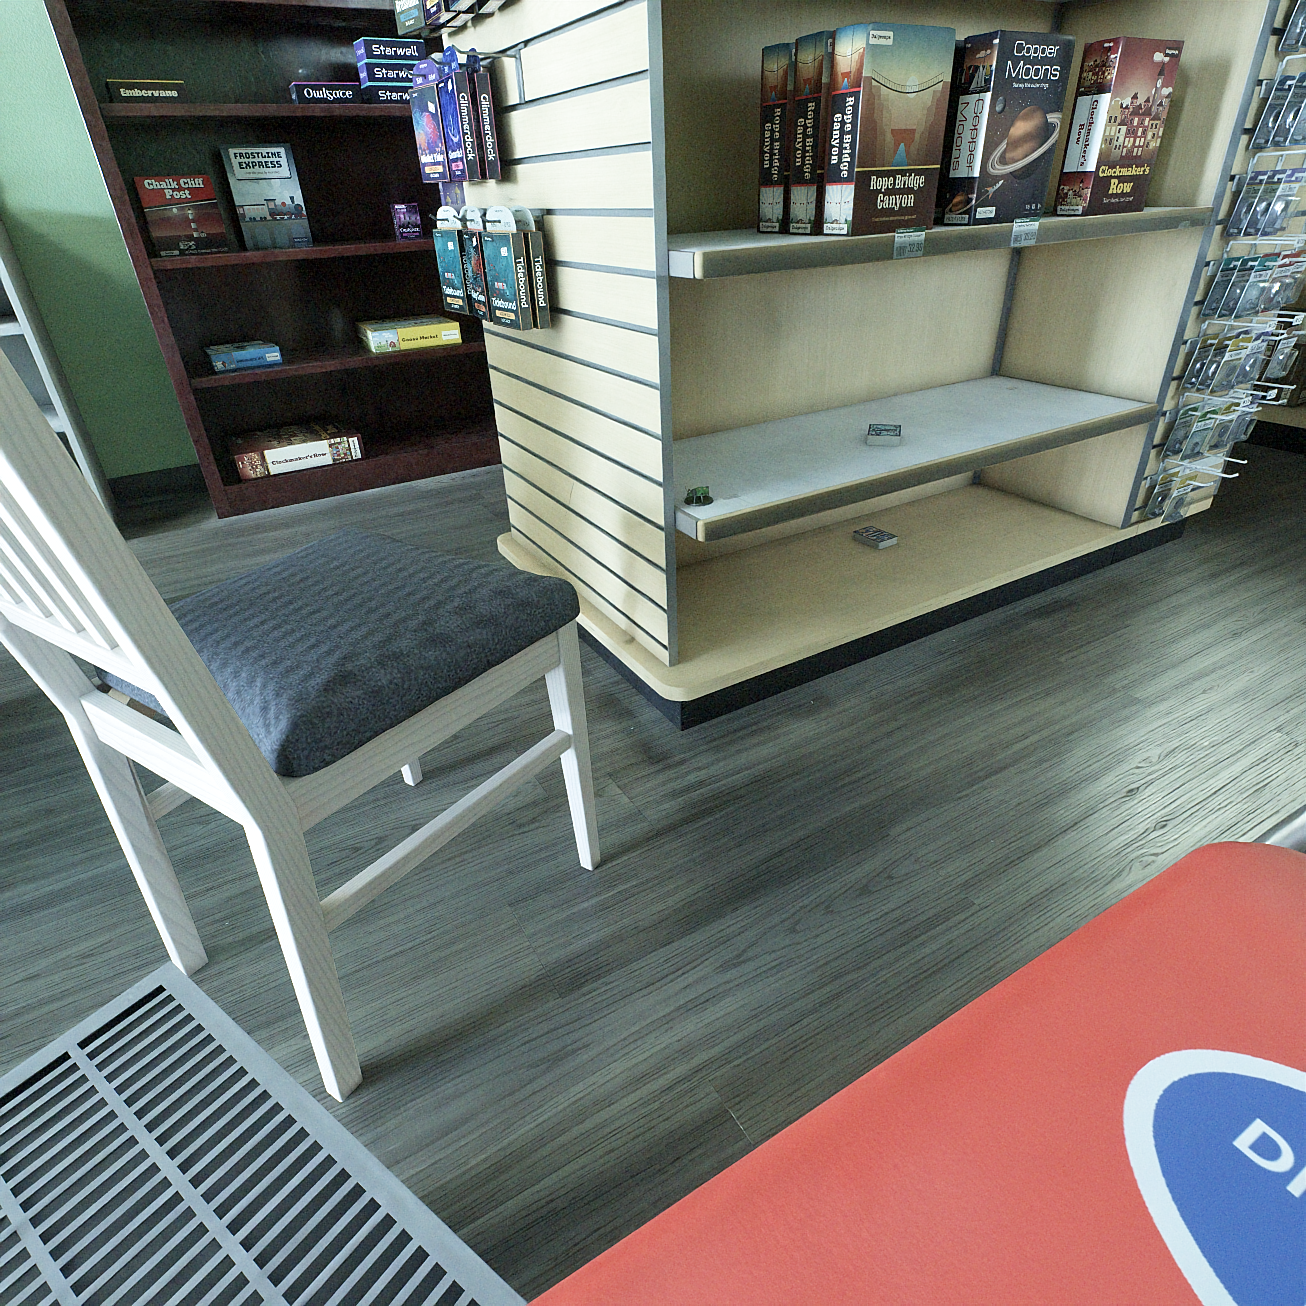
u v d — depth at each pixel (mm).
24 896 1189
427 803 1336
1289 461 2663
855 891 1135
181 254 2345
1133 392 1796
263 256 2343
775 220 1328
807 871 1172
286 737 708
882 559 1811
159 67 2304
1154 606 1830
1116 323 1784
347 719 743
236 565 2246
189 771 767
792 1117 865
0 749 1518
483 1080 915
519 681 933
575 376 1427
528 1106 887
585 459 1494
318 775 738
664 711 1519
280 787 703
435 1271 409
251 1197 435
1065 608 1838
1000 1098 118
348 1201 440
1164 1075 120
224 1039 518
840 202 1195
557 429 1566
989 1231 103
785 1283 99
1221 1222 103
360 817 1312
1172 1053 123
